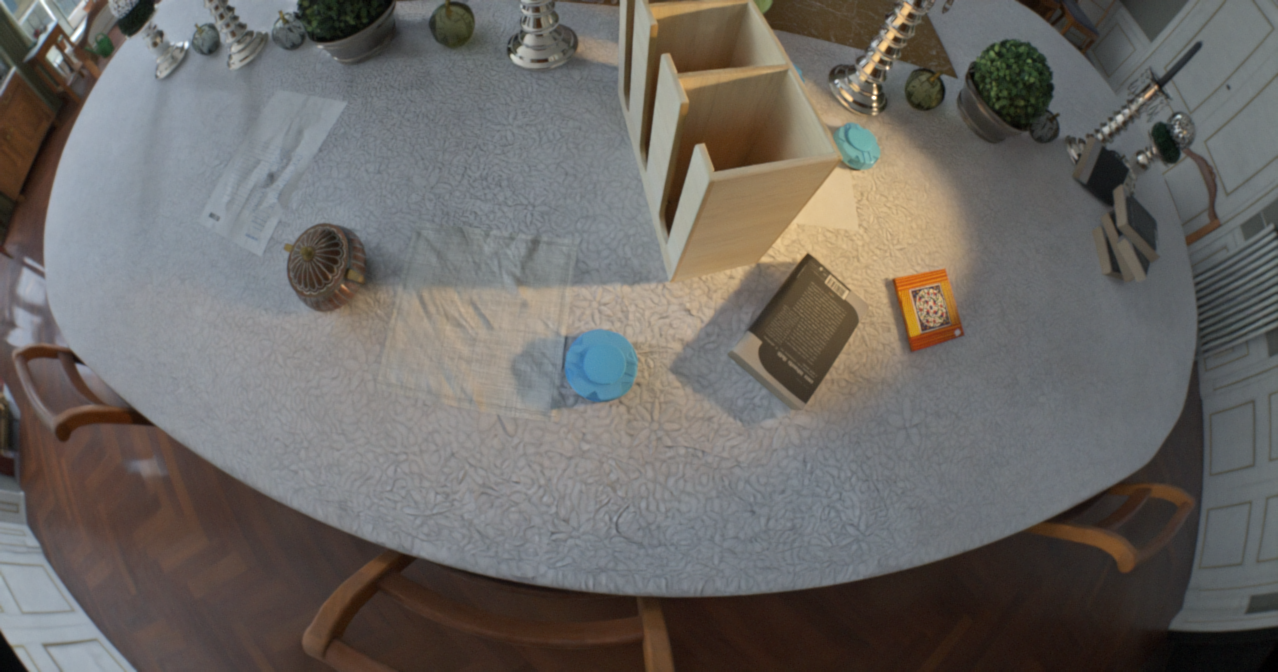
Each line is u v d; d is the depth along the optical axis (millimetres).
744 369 493
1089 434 447
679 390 479
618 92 659
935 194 638
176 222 492
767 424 466
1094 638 573
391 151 589
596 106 651
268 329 449
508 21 728
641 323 512
